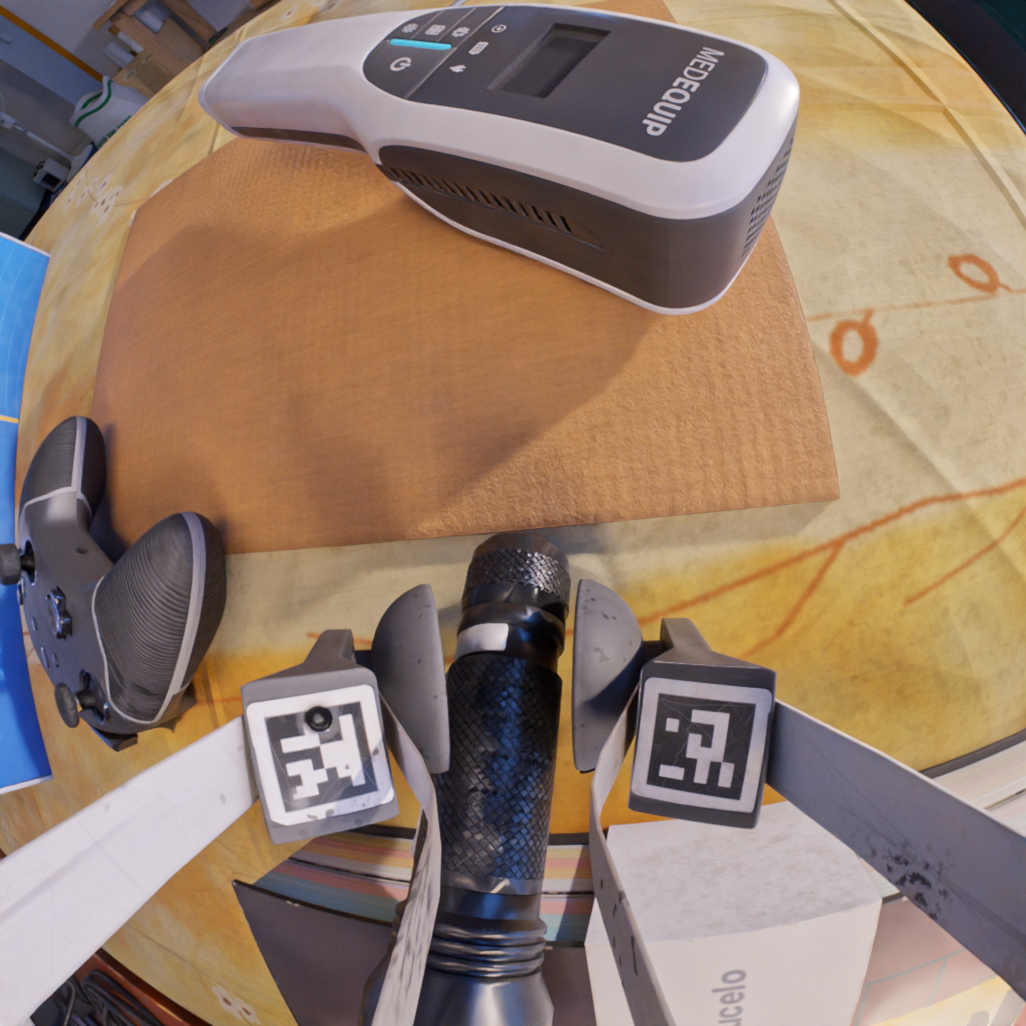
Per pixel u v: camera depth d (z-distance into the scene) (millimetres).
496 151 82
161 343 188
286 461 156
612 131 72
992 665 91
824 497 108
